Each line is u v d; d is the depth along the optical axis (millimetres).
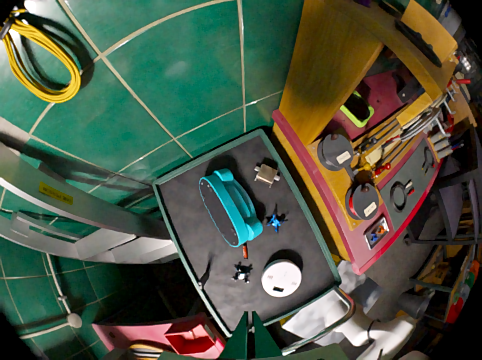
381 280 912
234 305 394
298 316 453
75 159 243
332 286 374
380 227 353
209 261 440
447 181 392
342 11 118
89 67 131
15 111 71
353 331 259
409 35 71
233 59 248
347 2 101
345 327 305
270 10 172
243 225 390
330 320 402
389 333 137
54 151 187
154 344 331
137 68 180
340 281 370
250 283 413
